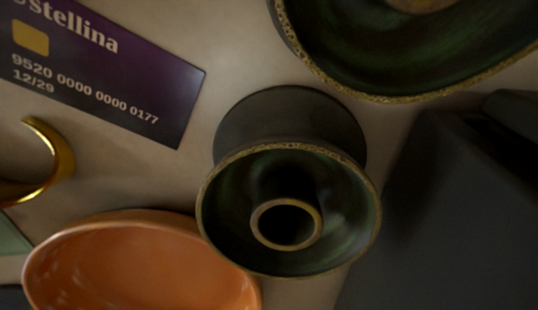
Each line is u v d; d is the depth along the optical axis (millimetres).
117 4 122
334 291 227
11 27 130
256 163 133
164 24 125
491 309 84
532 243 75
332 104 135
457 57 86
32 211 192
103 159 167
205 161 164
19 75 141
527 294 75
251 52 129
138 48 130
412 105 139
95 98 145
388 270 142
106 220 156
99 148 163
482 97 135
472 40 86
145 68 134
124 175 173
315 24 90
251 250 139
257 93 135
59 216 194
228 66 133
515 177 83
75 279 212
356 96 84
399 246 134
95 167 170
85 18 125
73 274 209
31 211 192
